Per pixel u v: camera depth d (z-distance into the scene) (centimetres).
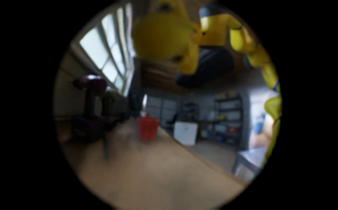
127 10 20.9
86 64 17.6
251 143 108.5
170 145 23.2
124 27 41.0
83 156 5.1
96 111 39.7
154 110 432.9
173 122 385.9
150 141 24.7
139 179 6.6
